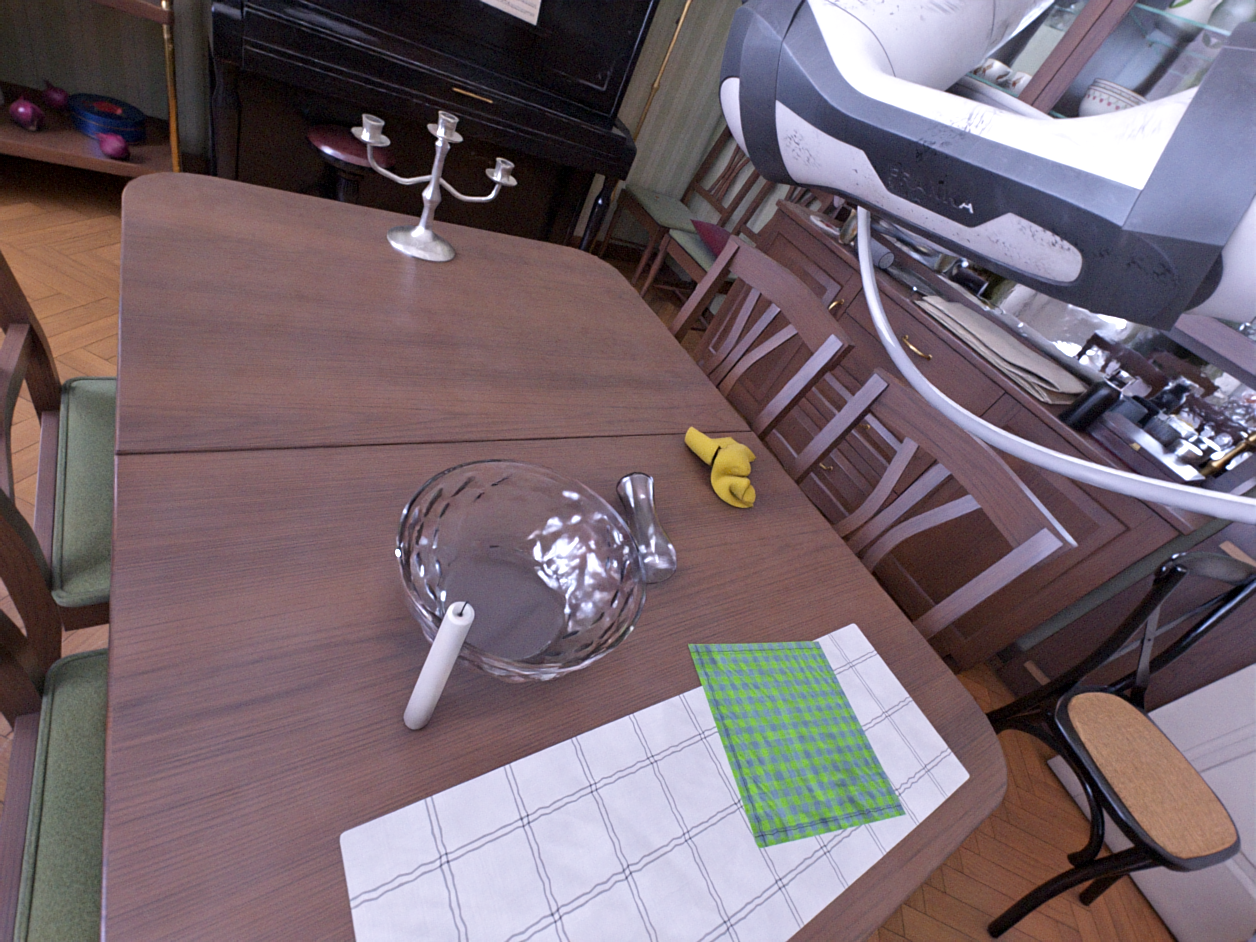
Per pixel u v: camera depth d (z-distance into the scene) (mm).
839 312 2176
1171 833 1193
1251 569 1339
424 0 1941
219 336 715
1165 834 1187
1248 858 1496
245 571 523
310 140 1921
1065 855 1656
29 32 1844
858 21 264
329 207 1053
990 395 1783
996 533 1791
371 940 383
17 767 597
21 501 1194
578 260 1351
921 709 752
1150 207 190
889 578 2075
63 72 1940
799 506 982
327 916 384
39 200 1851
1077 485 1624
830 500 2250
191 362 668
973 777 705
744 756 594
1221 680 1557
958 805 665
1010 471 932
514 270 1177
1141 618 1232
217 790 406
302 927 375
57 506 765
